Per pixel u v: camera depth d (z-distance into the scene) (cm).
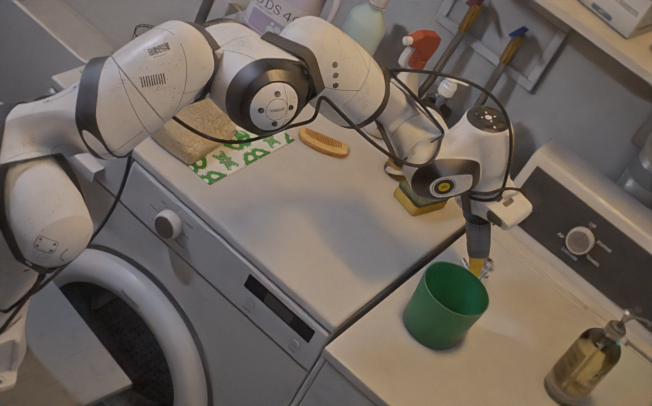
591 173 200.3
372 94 145.1
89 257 192.0
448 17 219.6
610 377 184.3
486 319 182.4
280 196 184.6
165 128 179.2
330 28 140.4
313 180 191.6
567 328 189.5
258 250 172.4
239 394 186.9
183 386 187.9
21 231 125.0
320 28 139.1
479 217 172.7
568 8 178.5
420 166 149.1
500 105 155.1
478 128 158.7
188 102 134.6
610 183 200.4
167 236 178.5
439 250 197.4
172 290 186.9
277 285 171.0
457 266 173.9
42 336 158.9
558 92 212.0
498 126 159.3
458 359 172.3
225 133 186.7
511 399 170.4
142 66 128.6
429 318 167.5
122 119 128.9
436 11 221.1
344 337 165.7
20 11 205.4
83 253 193.6
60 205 126.0
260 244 173.6
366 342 166.8
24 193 125.8
